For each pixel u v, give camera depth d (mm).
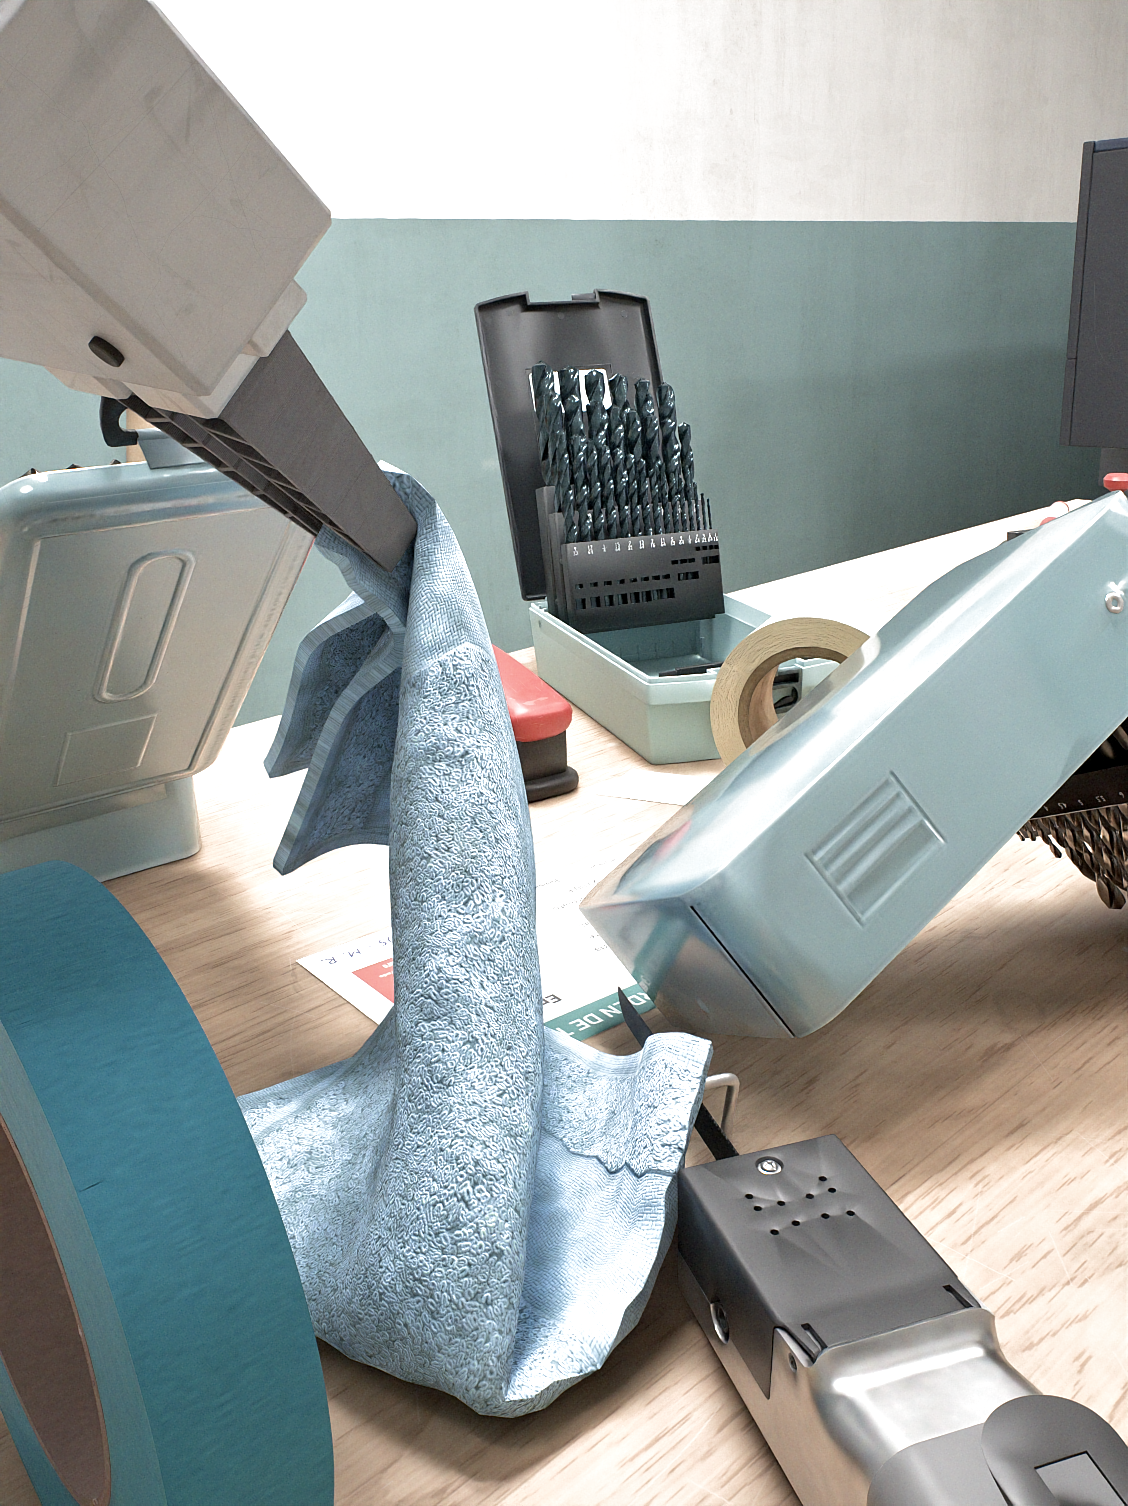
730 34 2897
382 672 338
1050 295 4045
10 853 507
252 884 526
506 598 2790
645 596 750
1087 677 371
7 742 440
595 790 610
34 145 196
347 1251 290
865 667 424
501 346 802
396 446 2520
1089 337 2434
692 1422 270
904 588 977
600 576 738
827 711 405
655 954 376
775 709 638
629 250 2825
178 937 484
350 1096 352
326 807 377
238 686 482
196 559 399
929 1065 389
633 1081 337
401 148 2394
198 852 558
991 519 4080
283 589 438
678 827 408
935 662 361
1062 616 372
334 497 297
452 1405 277
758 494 3287
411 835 304
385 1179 284
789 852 334
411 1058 286
